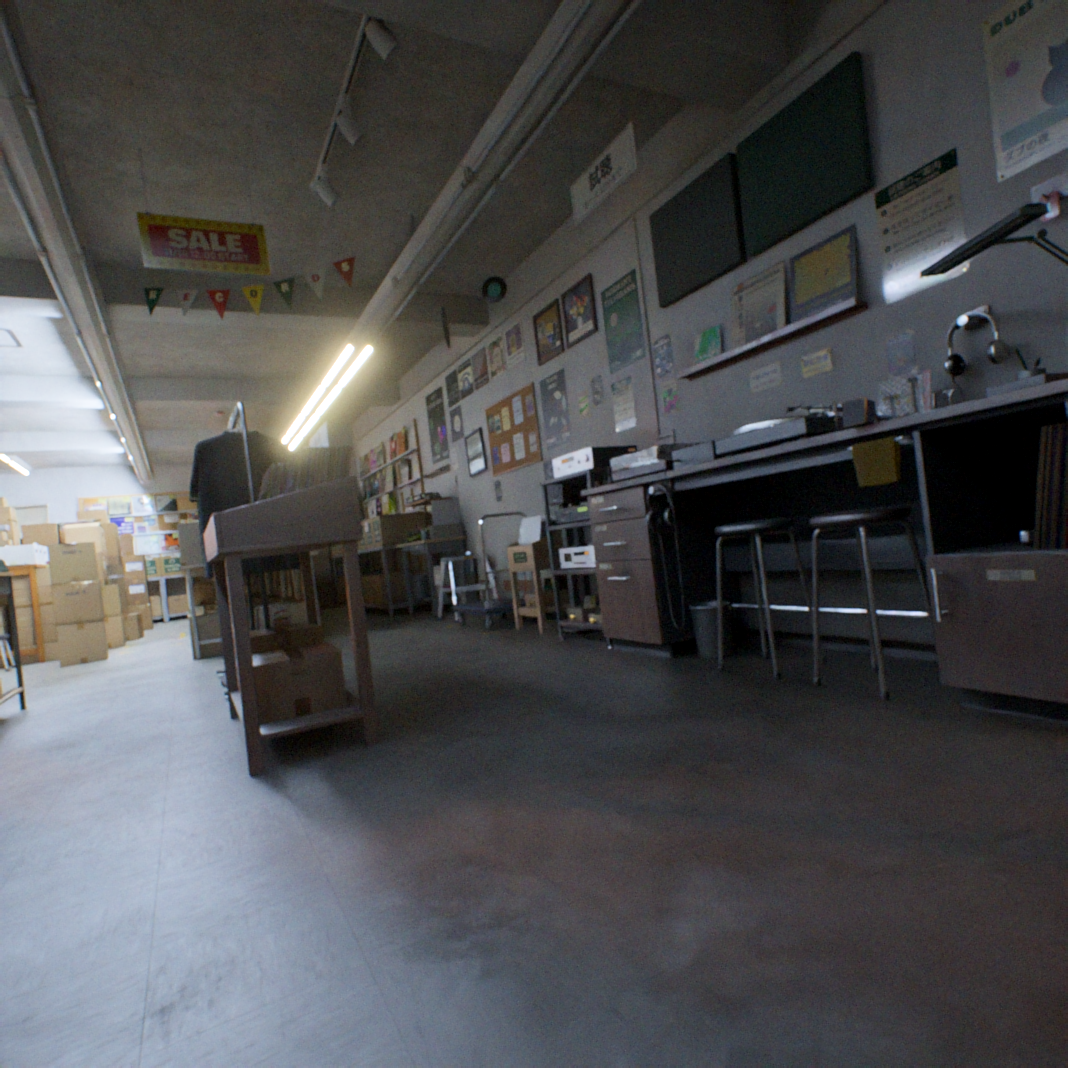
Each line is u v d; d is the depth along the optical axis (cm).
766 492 304.7
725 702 229.2
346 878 135.1
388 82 297.9
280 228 411.8
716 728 202.1
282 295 420.4
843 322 273.2
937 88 234.6
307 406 728.1
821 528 233.5
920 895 107.5
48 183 288.6
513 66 297.0
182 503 1176.2
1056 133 206.4
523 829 147.5
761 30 276.9
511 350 530.6
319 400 702.0
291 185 367.7
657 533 304.4
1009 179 218.1
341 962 107.5
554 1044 85.0
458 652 408.5
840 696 221.1
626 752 189.8
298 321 502.4
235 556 211.8
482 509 614.7
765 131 291.9
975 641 186.0
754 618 331.8
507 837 144.5
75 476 1110.4
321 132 326.3
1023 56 212.2
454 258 480.6
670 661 307.6
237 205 381.7
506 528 573.4
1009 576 176.8
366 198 388.7
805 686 238.2
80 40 260.0
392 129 329.9
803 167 277.1
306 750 231.9
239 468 331.7
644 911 111.1
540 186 397.6
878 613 248.8
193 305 459.0
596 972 97.5
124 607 820.6
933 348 243.1
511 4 233.3
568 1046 84.4
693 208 333.7
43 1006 107.1
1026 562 173.1
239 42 267.7
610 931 106.8
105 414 800.3
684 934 103.9
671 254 350.7
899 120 246.6
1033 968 89.5
